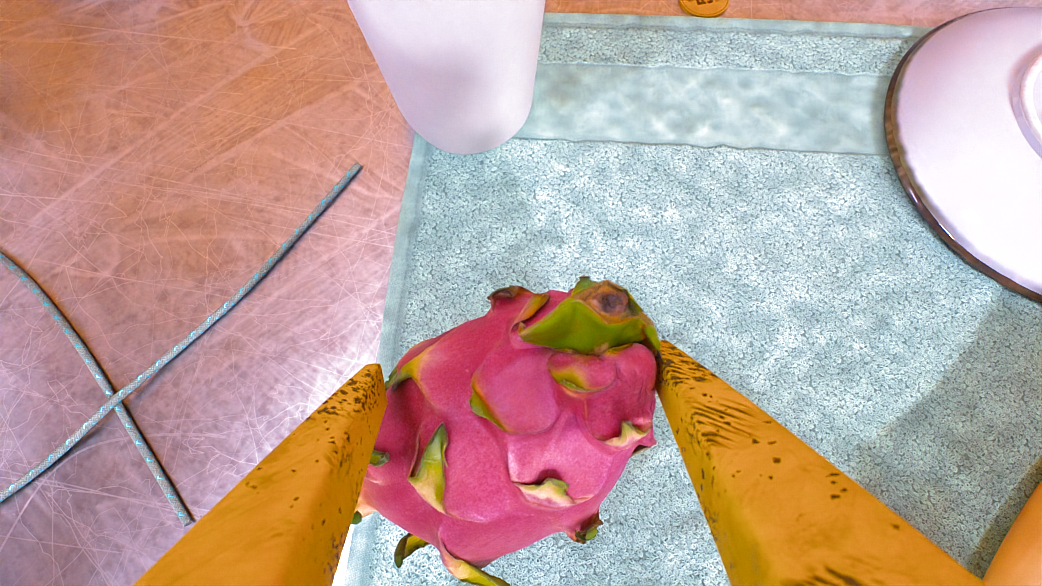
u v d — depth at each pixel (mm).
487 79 249
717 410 150
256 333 279
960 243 269
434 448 179
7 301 287
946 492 244
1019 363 259
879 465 248
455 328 200
